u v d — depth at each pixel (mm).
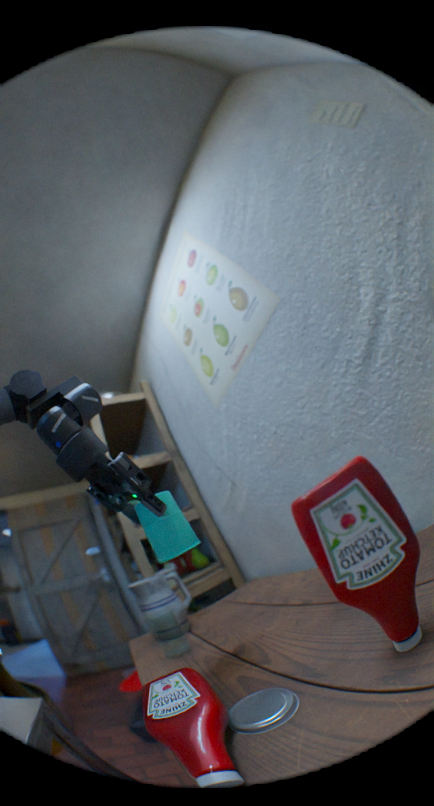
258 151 388
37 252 697
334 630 179
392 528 116
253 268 544
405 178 154
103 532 2225
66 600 1529
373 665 75
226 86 287
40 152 339
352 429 402
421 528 267
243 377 655
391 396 325
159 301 1050
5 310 800
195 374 869
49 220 616
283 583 486
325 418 454
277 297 503
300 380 496
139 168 603
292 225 410
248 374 636
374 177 206
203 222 670
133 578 1278
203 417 868
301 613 280
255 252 524
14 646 1551
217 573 758
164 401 1155
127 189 668
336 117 160
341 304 376
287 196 389
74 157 438
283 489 580
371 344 343
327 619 216
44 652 1531
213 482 878
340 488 146
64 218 646
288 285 469
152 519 319
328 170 275
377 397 349
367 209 257
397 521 116
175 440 1114
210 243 665
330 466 454
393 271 267
